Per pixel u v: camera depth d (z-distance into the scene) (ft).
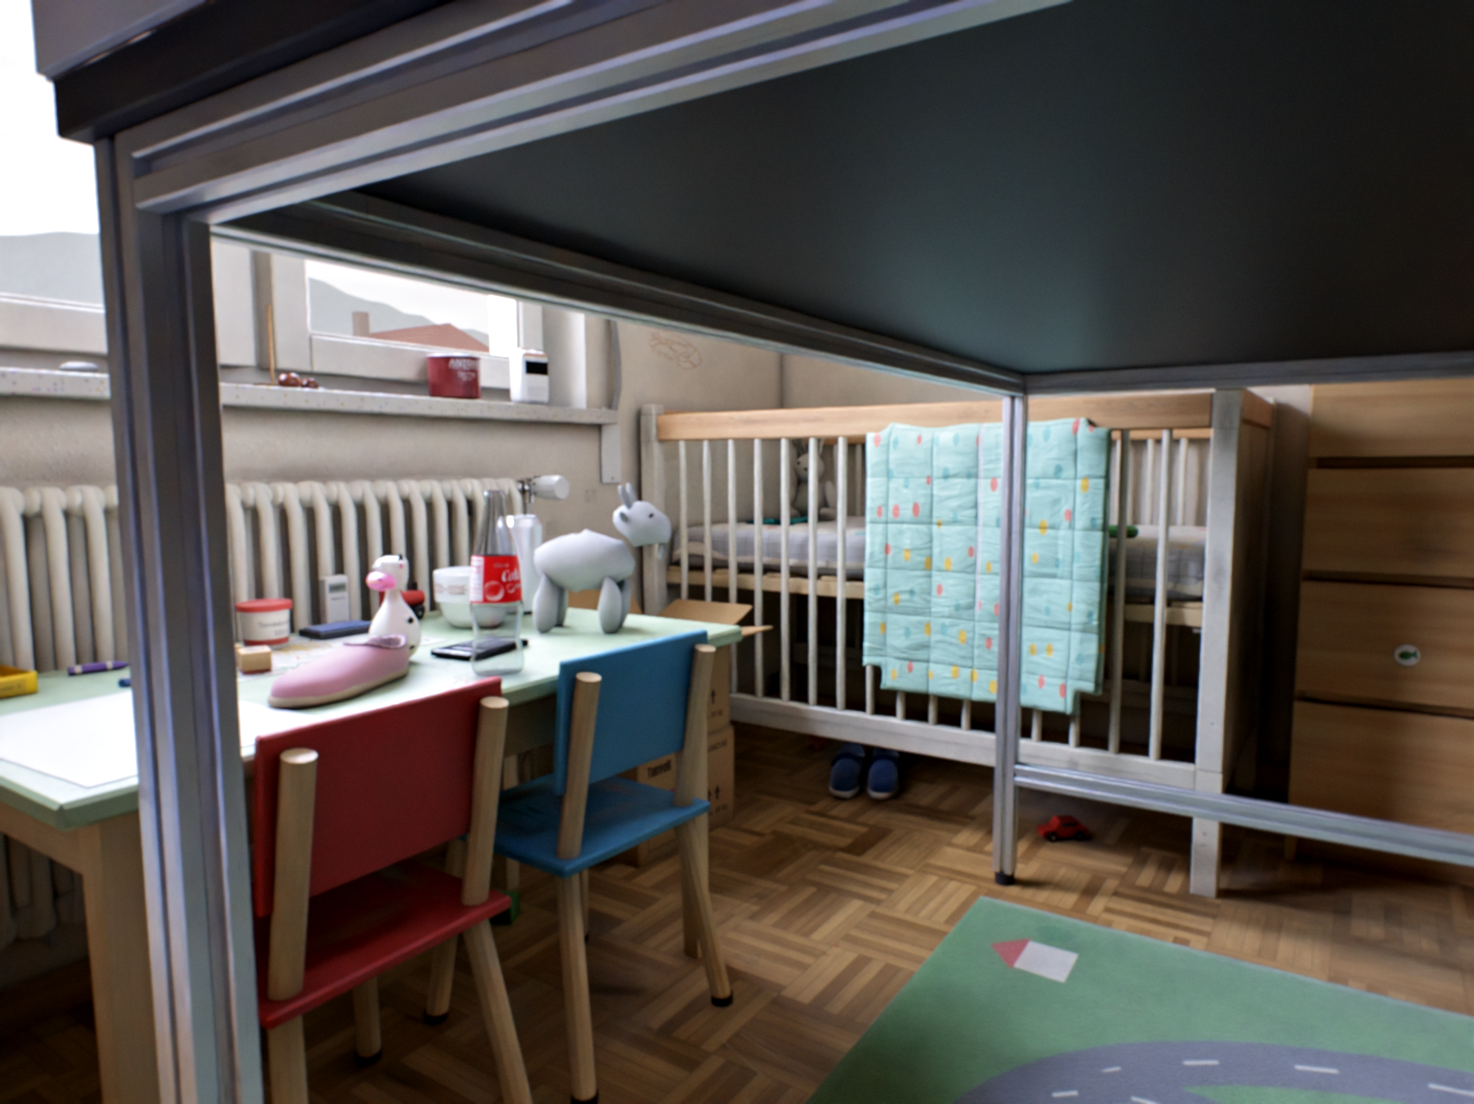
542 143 1.413
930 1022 4.037
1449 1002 4.235
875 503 6.131
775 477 8.733
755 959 4.630
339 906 3.230
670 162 1.504
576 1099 3.552
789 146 1.431
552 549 4.390
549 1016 4.158
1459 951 4.676
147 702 1.463
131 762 2.496
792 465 8.901
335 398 4.961
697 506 7.744
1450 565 5.133
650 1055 3.880
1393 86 1.213
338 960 2.876
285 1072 2.665
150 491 1.391
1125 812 6.560
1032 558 5.619
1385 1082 3.658
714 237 2.000
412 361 5.889
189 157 1.303
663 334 7.512
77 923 4.257
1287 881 5.467
